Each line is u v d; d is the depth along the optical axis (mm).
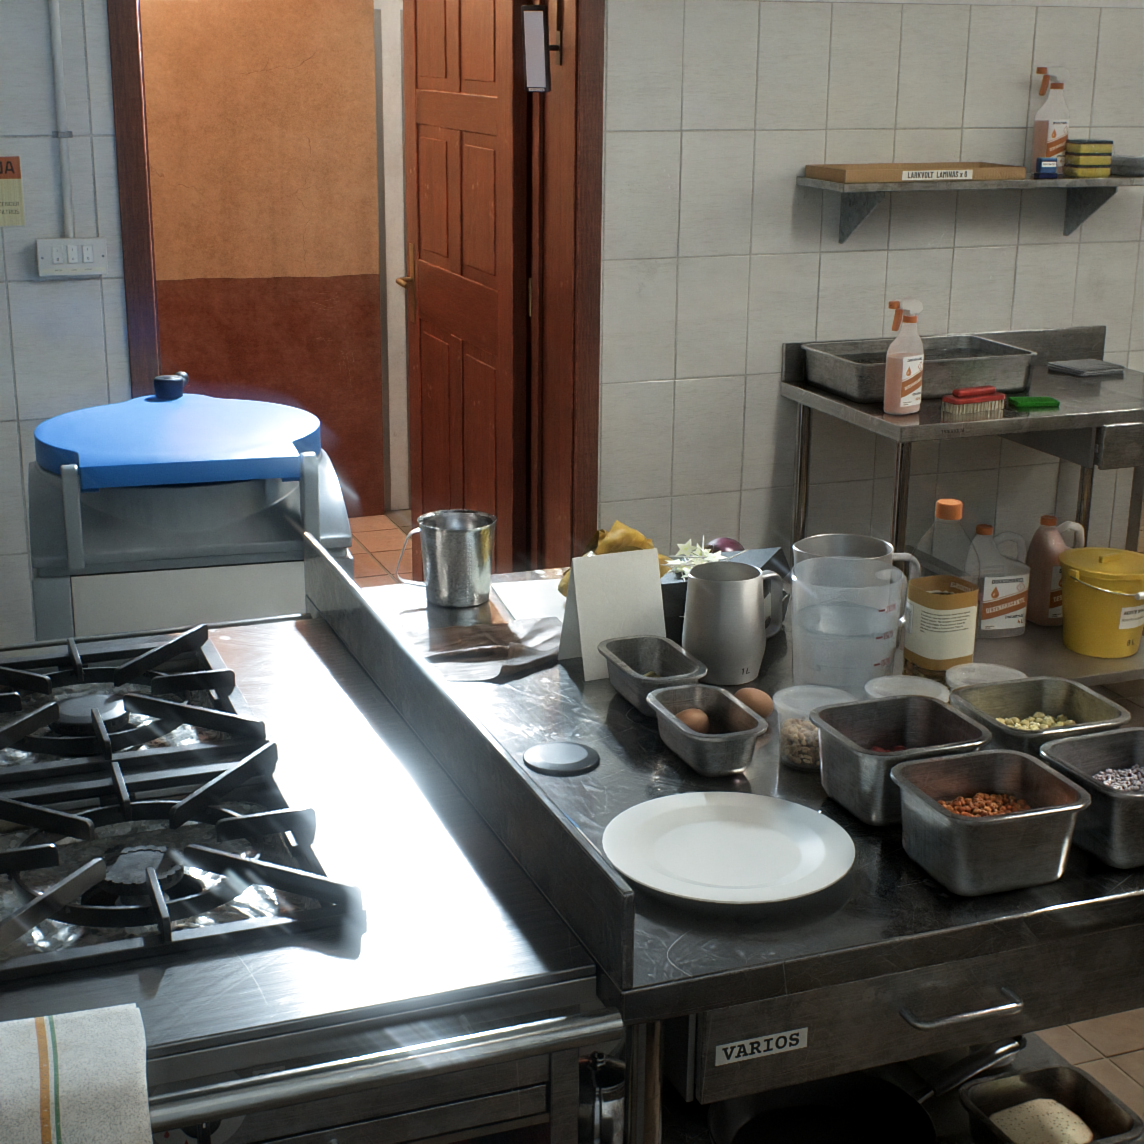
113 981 1643
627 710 2322
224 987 1635
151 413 3377
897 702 2093
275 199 6277
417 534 5674
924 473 4838
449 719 2088
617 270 4349
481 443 4967
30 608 4052
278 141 6226
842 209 4511
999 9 4533
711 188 4379
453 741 2081
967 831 1781
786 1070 1750
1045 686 2164
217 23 6044
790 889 1794
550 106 4342
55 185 3822
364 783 2085
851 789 1983
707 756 2084
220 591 3116
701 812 1983
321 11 6158
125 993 1623
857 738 2083
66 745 2177
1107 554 4661
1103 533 5118
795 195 4467
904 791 1870
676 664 2360
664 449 4530
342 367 6532
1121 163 4577
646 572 2462
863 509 4798
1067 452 4384
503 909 1787
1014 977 1827
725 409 4562
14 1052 1507
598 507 4508
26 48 3727
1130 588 4570
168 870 1867
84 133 3815
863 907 1799
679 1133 2083
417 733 2233
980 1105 2079
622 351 4412
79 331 3924
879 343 4614
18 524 3991
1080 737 1980
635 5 4182
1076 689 2140
